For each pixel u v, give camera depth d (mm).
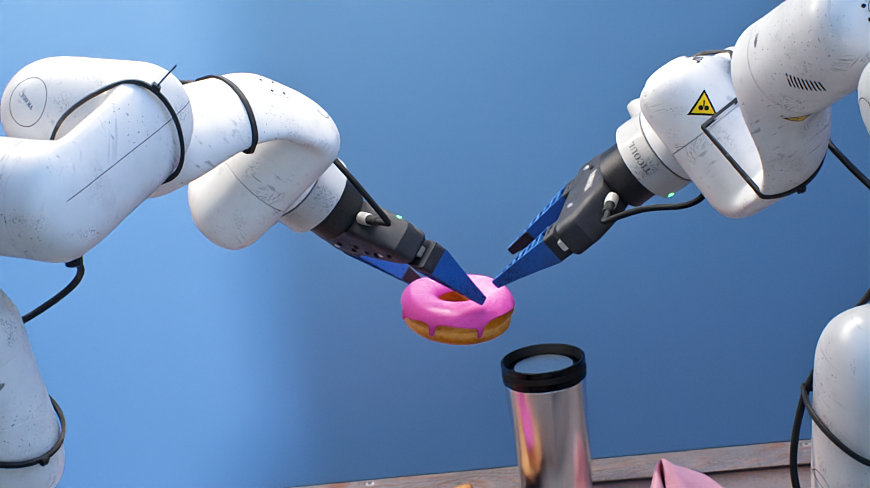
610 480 2703
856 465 1799
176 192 2690
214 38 2637
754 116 1957
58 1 2632
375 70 2640
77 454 2787
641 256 2690
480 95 2643
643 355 2724
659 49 2620
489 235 2690
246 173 2089
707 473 2691
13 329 1817
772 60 1893
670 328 2713
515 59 2630
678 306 2705
